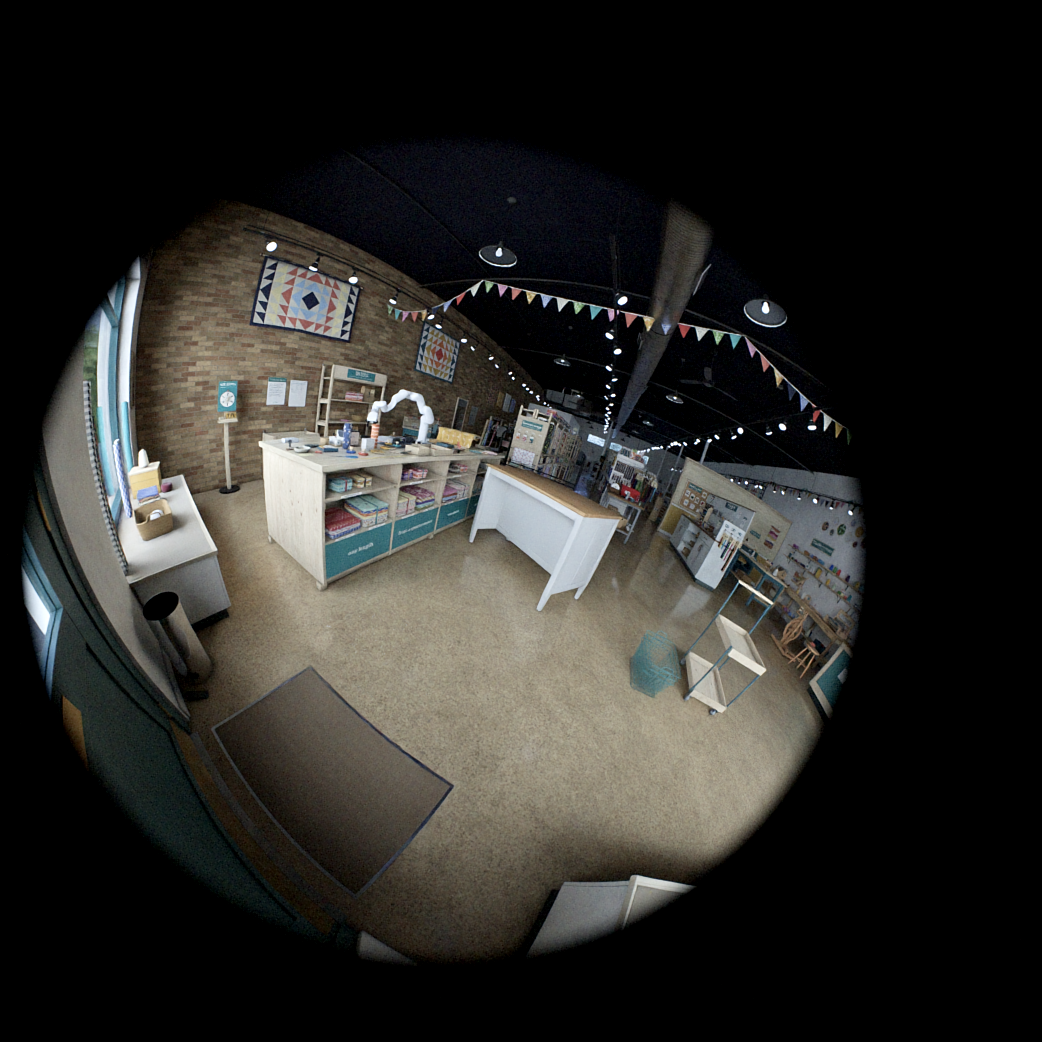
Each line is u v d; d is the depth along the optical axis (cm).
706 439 710.5
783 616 313.8
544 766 96.3
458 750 101.3
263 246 149.1
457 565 247.8
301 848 47.1
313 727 95.1
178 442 216.0
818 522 240.0
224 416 243.9
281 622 143.4
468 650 159.7
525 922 29.7
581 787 85.0
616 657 171.0
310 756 82.7
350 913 29.4
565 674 152.2
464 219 169.1
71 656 16.3
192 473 250.8
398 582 207.0
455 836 64.8
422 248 248.5
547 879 46.1
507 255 166.3
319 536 158.0
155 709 47.4
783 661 169.4
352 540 182.4
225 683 96.2
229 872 18.4
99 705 19.7
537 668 154.5
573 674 152.8
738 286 81.7
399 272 330.3
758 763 65.5
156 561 87.8
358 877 43.2
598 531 186.3
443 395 631.5
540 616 203.1
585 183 68.7
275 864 37.4
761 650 192.0
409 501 222.7
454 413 707.7
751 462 593.2
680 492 573.3
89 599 30.9
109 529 59.1
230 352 216.2
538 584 246.2
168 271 84.3
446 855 57.0
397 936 24.2
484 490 265.9
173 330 137.3
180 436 215.1
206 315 159.8
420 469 224.5
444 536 296.7
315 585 181.2
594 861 49.8
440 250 250.8
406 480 212.9
